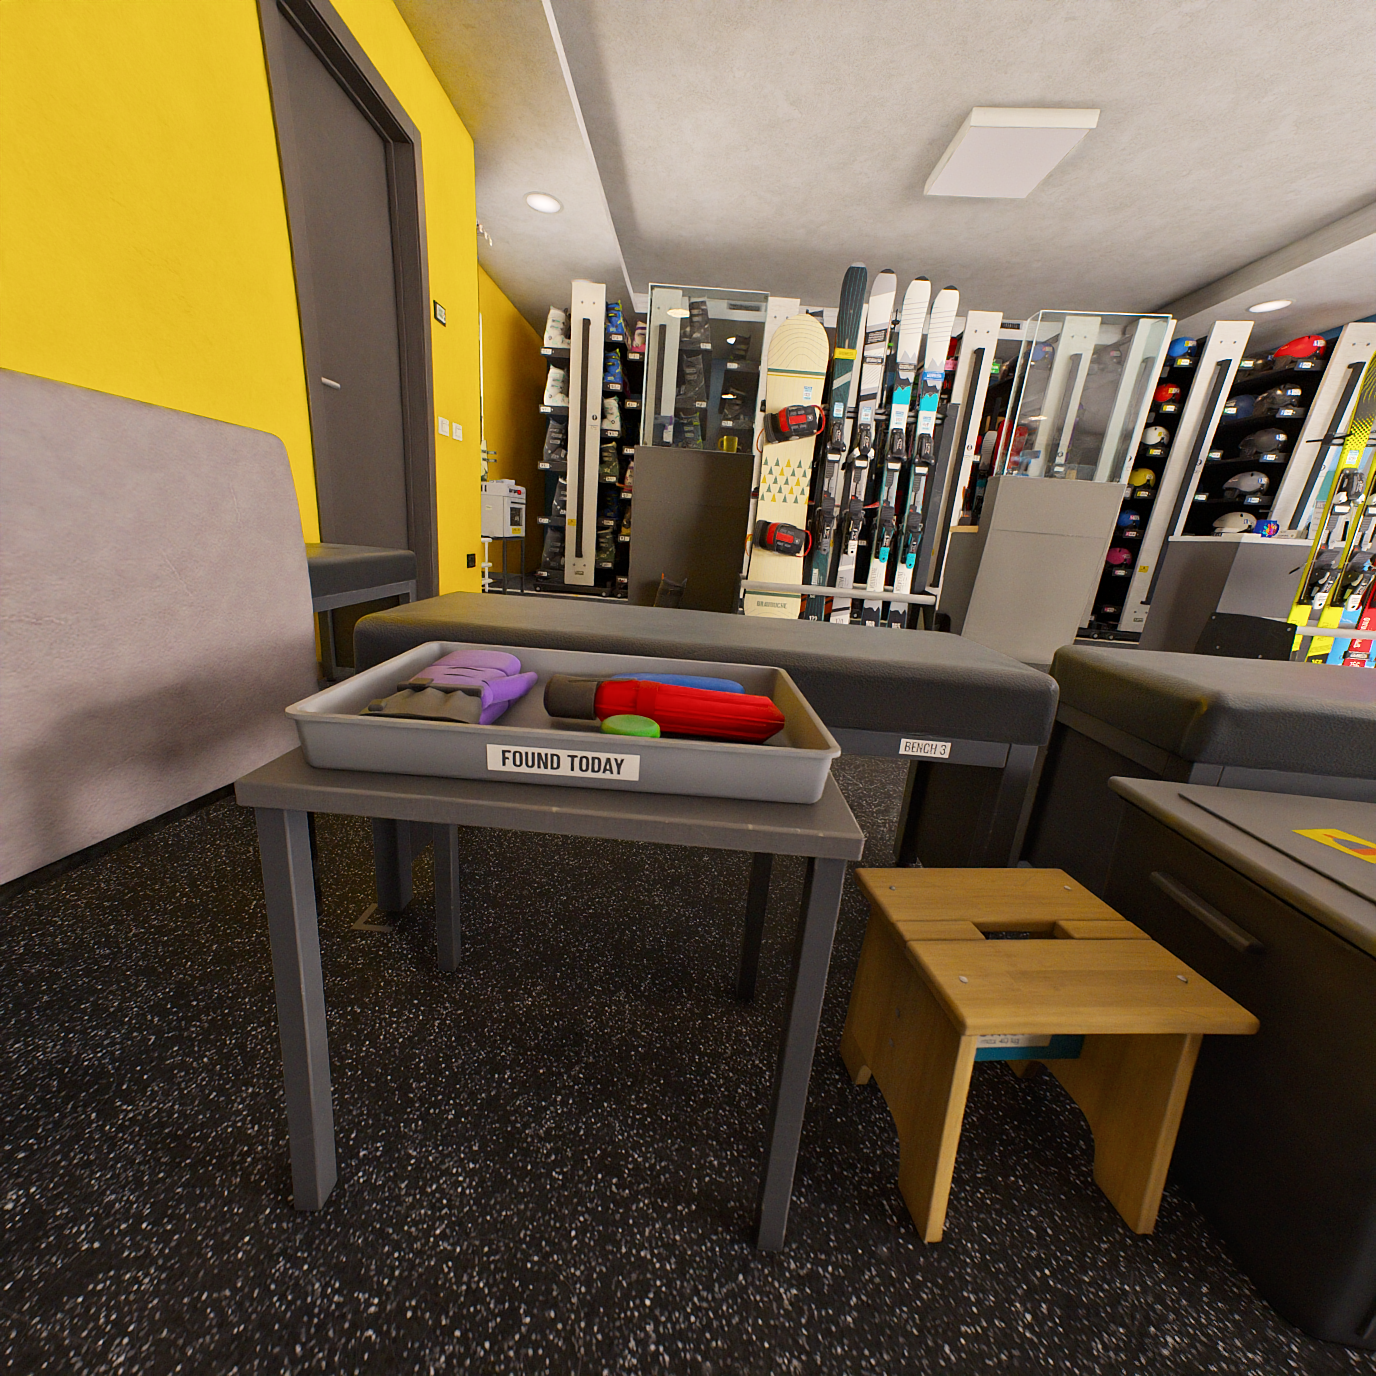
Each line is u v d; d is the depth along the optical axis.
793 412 2.758
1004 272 4.426
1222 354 4.405
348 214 2.302
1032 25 2.443
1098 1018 0.513
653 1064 0.737
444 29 2.453
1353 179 3.316
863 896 1.119
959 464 4.602
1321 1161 0.527
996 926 0.636
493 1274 0.531
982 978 0.545
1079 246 4.019
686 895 1.079
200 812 1.225
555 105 2.792
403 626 0.818
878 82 2.743
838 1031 0.809
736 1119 0.678
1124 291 4.639
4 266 1.173
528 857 1.157
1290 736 0.787
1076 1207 0.627
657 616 1.005
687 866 1.171
